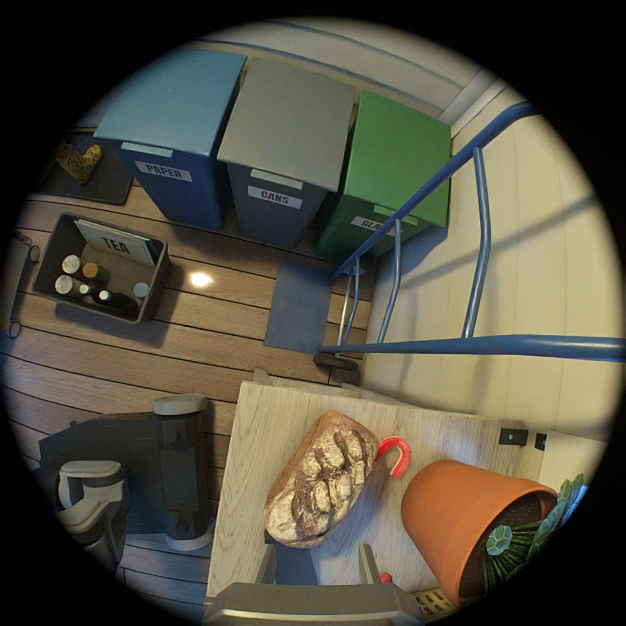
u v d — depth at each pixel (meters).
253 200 0.891
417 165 0.795
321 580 0.378
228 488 0.362
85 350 1.070
